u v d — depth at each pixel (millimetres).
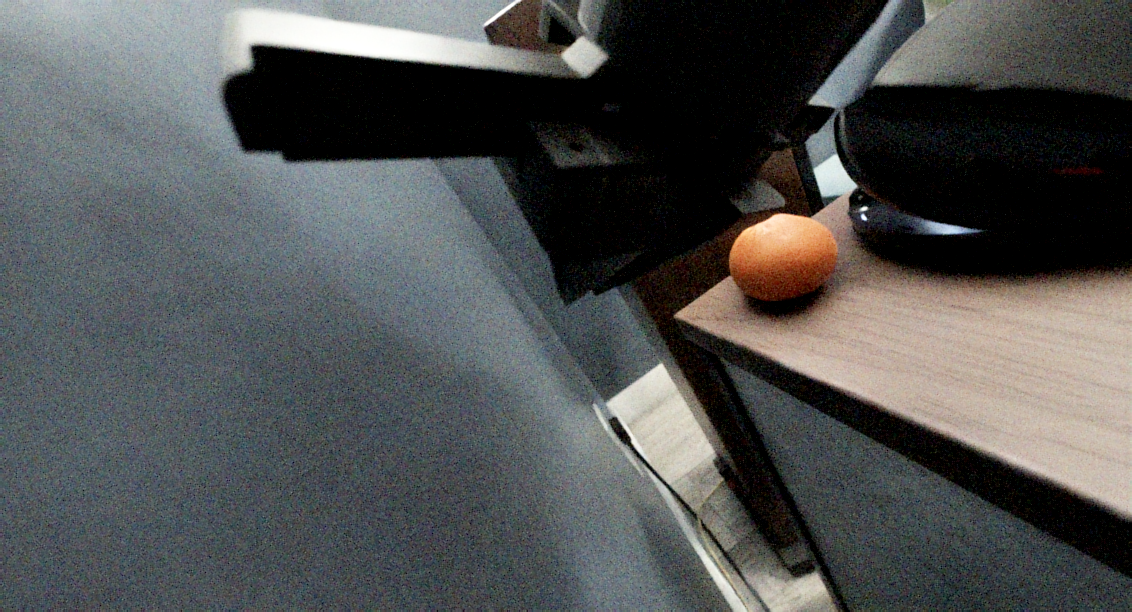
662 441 889
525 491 87
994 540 110
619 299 931
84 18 50
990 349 107
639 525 208
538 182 57
